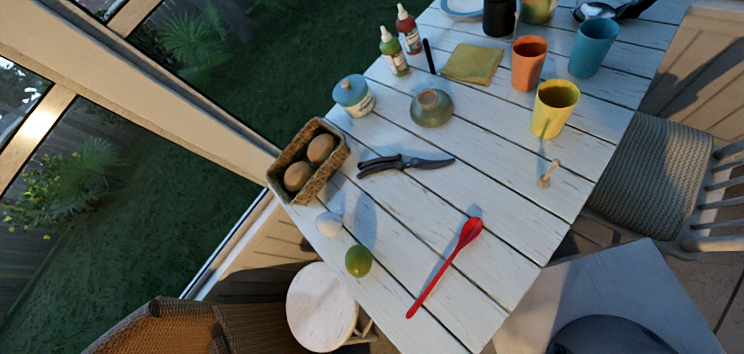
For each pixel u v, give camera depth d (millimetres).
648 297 363
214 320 716
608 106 441
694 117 785
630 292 377
